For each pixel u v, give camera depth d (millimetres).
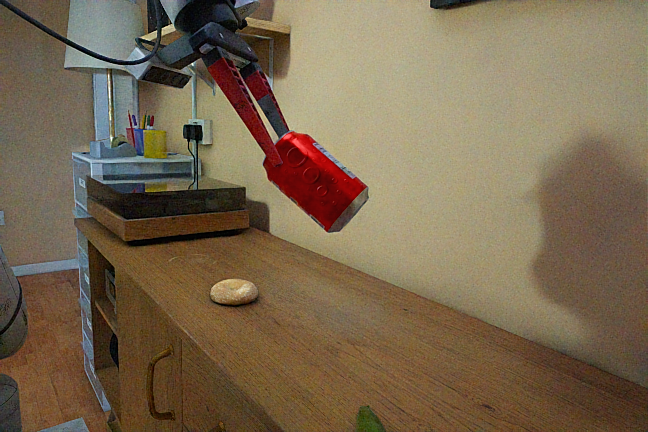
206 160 1799
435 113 903
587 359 710
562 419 553
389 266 1038
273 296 906
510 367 670
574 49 689
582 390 617
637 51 626
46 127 3103
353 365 658
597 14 661
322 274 1050
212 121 1726
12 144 3010
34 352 2156
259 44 1412
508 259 803
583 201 696
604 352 689
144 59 485
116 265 1086
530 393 605
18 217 3099
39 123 3076
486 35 803
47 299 2775
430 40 899
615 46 646
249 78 553
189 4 545
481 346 732
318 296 915
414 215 967
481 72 816
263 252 1208
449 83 871
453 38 857
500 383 626
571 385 629
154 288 922
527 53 747
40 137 3093
